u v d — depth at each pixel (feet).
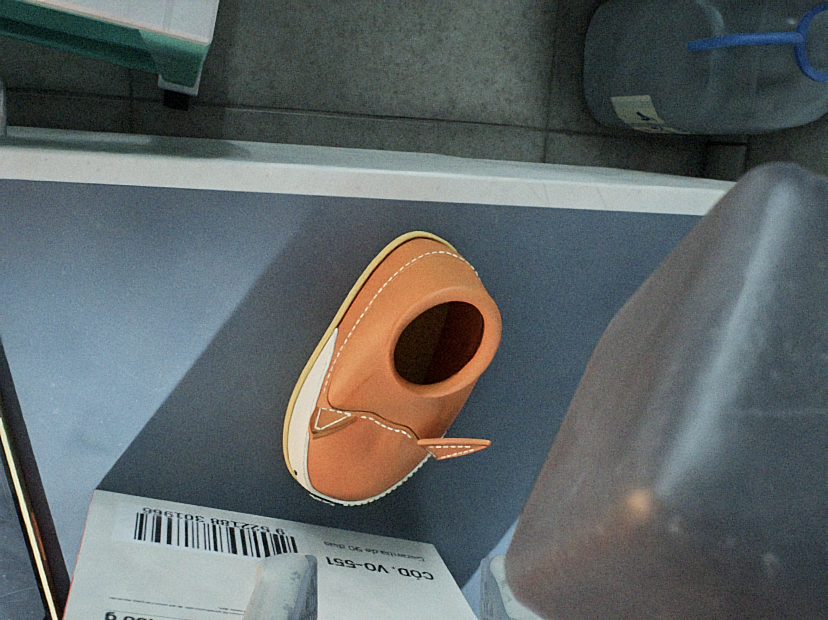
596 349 0.207
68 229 1.127
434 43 3.013
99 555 1.038
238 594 1.039
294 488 1.279
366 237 1.222
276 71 2.910
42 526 1.203
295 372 1.241
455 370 1.197
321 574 1.149
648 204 1.315
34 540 1.174
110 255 1.146
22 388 1.157
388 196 1.218
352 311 1.189
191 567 1.071
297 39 2.903
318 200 1.195
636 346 0.164
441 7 2.992
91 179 1.122
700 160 3.349
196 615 0.970
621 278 1.330
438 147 3.096
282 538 1.221
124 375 1.185
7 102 2.739
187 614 0.967
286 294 1.213
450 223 1.247
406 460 1.152
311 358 1.230
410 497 1.327
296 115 2.957
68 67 2.759
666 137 3.296
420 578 1.221
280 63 2.907
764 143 3.039
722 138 3.233
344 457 1.136
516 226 1.271
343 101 2.983
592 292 1.324
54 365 1.160
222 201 1.165
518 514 1.378
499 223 1.264
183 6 1.007
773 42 2.161
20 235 1.115
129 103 2.825
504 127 3.140
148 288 1.167
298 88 2.939
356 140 3.023
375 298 1.112
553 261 1.297
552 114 3.169
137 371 1.188
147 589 0.994
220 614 0.985
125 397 1.192
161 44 1.201
